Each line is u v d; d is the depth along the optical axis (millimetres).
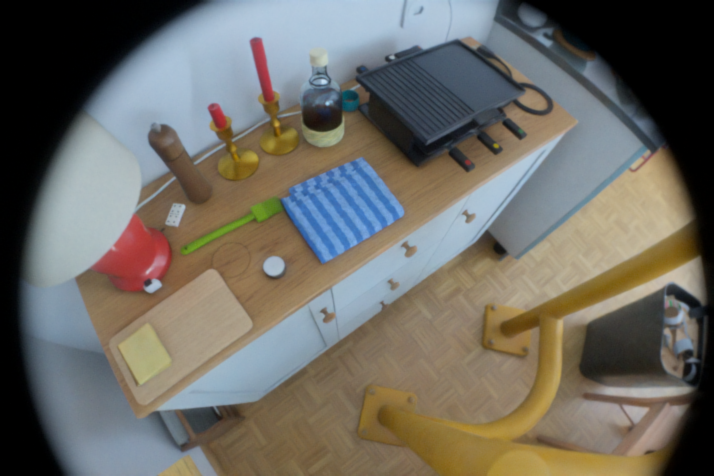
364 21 589
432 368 1363
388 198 581
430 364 1368
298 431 1258
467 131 639
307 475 1210
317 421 1274
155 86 449
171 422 993
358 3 540
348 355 1360
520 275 1521
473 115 561
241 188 592
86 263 322
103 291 517
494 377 1366
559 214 1076
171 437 1029
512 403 1335
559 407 1339
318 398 1301
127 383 474
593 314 1483
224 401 800
